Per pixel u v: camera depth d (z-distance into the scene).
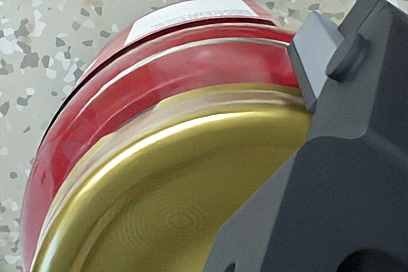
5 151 0.209
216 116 0.101
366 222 0.059
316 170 0.059
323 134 0.075
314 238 0.056
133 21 0.189
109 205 0.103
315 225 0.056
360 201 0.060
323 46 0.100
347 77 0.078
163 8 0.183
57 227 0.103
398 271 0.060
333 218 0.058
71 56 0.204
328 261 0.055
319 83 0.091
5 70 0.204
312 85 0.094
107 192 0.102
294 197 0.057
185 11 0.160
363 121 0.067
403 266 0.059
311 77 0.096
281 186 0.058
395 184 0.063
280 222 0.055
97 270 0.106
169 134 0.101
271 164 0.103
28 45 0.203
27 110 0.206
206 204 0.104
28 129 0.208
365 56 0.077
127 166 0.101
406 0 0.203
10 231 0.214
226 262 0.060
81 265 0.105
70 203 0.103
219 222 0.105
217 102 0.105
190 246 0.106
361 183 0.061
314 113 0.082
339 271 0.060
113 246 0.105
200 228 0.105
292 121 0.101
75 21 0.202
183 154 0.101
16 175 0.210
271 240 0.054
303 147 0.060
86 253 0.105
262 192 0.062
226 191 0.104
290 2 0.202
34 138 0.208
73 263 0.104
